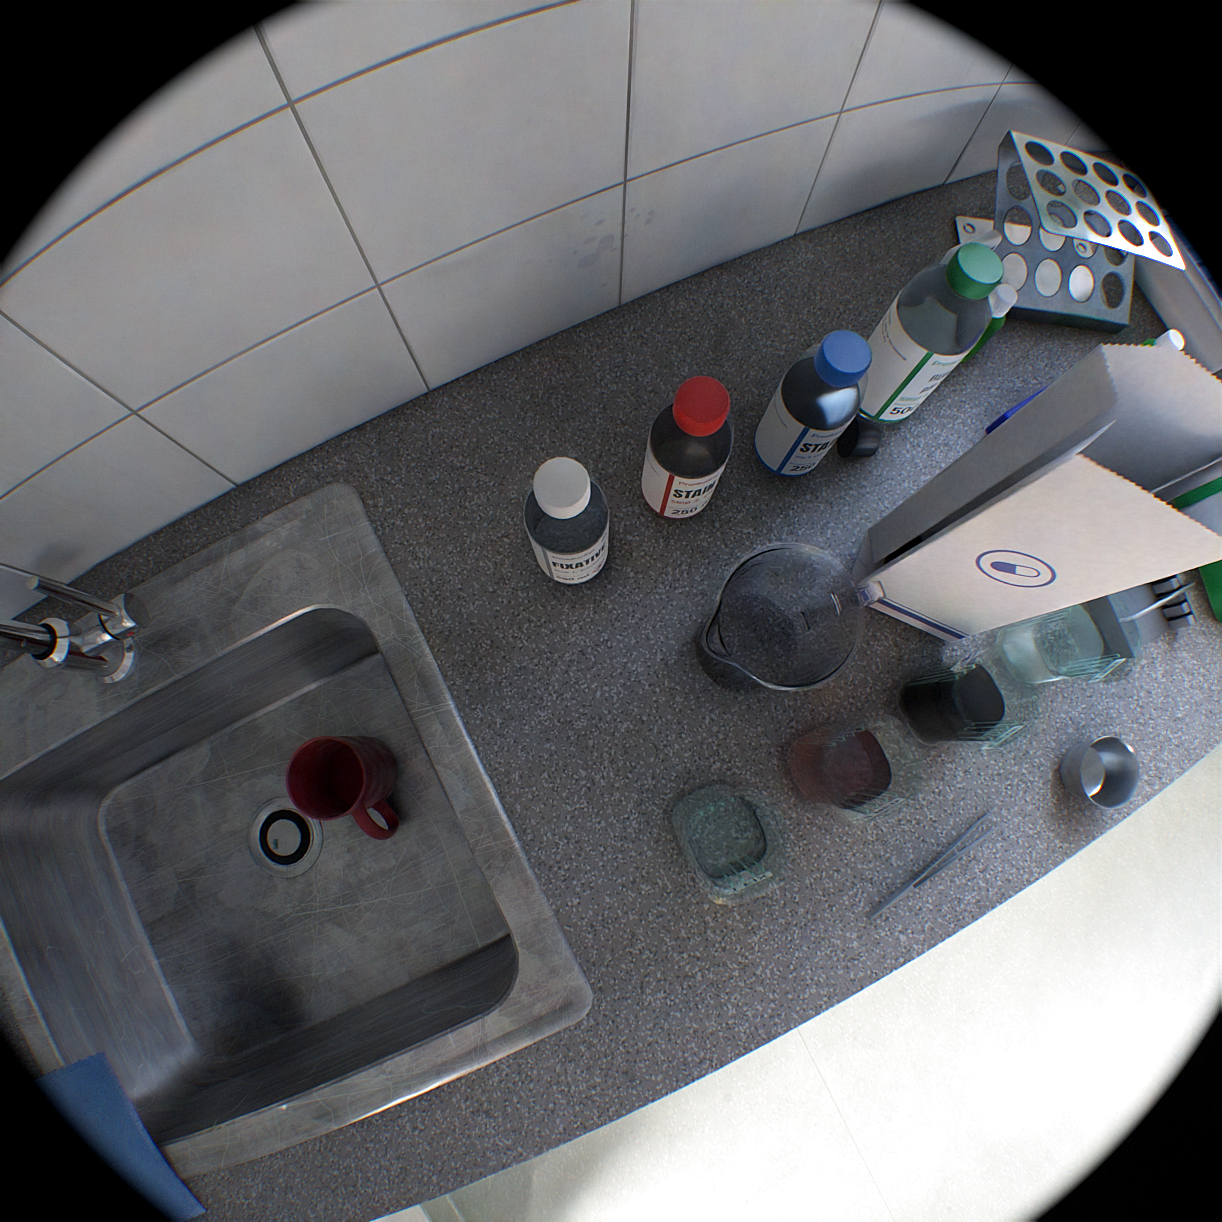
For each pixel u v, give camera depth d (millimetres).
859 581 535
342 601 530
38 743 512
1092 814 508
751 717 519
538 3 277
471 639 528
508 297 496
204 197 296
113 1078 471
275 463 548
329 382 488
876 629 530
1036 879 500
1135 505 261
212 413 451
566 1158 1288
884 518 507
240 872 664
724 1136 1295
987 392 562
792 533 541
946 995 1337
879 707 521
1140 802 509
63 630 448
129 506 494
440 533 541
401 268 416
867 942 494
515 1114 475
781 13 333
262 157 292
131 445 434
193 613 529
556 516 400
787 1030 484
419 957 653
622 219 471
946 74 432
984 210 593
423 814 674
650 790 511
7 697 518
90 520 481
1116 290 582
